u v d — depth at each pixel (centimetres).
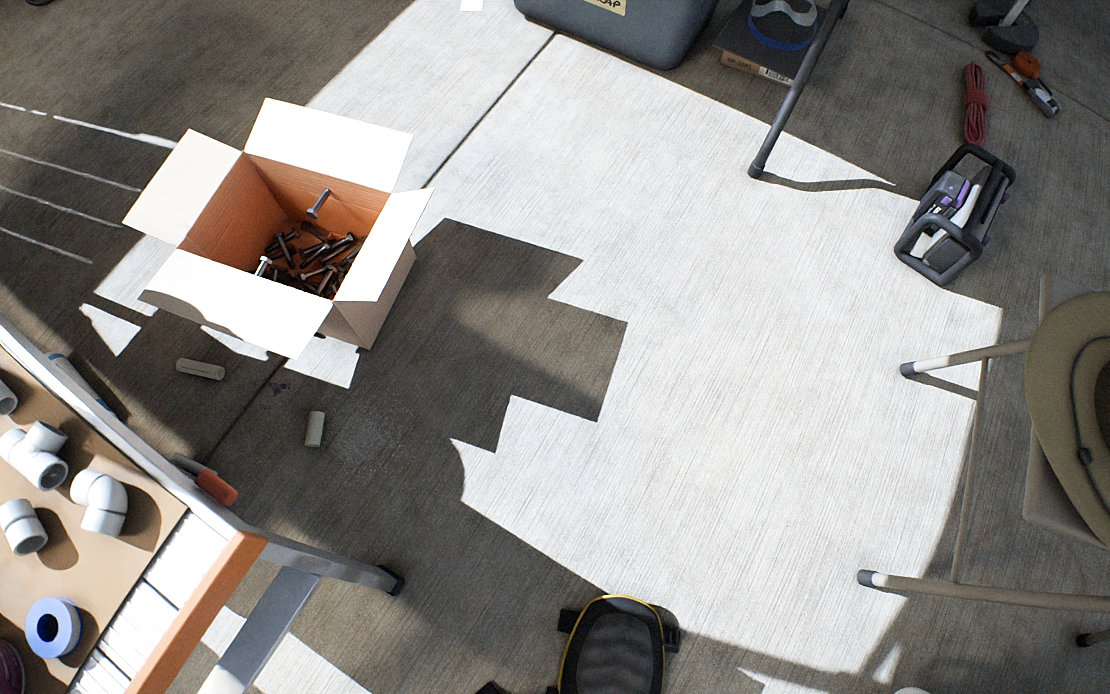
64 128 134.4
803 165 130.9
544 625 92.9
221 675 66.5
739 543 98.4
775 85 140.8
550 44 145.2
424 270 118.7
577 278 118.4
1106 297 65.9
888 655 90.9
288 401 107.3
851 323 115.2
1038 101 140.6
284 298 91.1
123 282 116.8
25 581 47.0
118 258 119.2
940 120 138.0
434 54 143.2
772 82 141.2
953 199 111.4
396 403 107.5
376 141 101.1
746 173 129.6
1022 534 98.5
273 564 95.8
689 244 122.0
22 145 132.5
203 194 98.8
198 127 133.7
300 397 107.6
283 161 102.1
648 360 111.5
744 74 142.0
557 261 119.9
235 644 68.1
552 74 140.8
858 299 117.4
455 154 131.1
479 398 108.0
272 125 103.4
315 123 102.6
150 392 107.4
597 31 140.8
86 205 124.8
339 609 93.2
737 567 96.8
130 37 147.5
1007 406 108.4
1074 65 150.0
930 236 123.9
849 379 110.4
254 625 69.1
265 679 88.4
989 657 90.1
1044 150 135.6
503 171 128.9
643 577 96.1
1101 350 62.4
